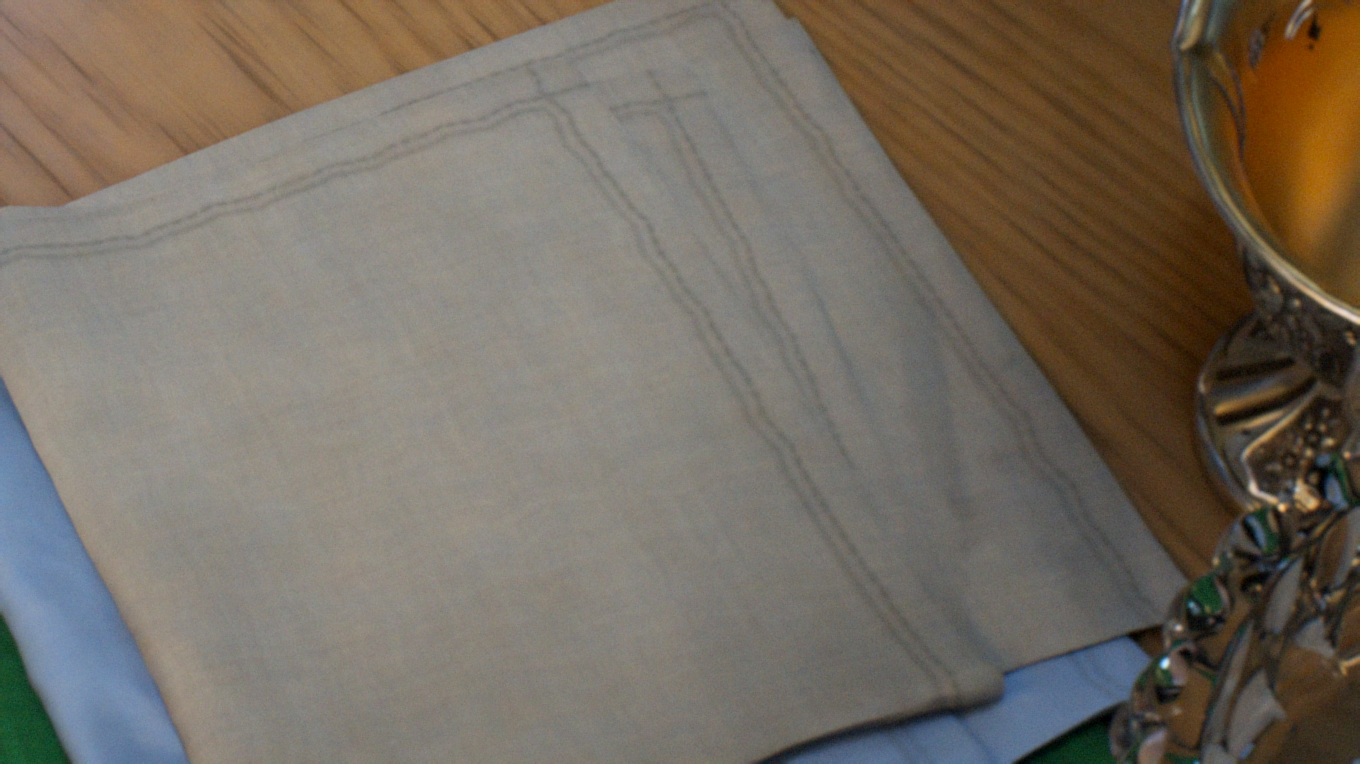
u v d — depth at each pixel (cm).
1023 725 49.8
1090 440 54.1
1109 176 57.5
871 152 57.6
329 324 53.8
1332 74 51.5
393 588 50.6
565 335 53.6
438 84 58.7
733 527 51.4
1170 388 54.7
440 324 53.7
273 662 49.4
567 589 50.5
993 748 49.6
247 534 51.0
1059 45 59.4
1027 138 58.1
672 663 49.6
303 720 48.8
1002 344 55.0
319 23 59.9
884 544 51.5
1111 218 56.9
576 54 59.1
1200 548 52.8
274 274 55.0
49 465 51.9
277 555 50.8
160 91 59.0
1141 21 59.7
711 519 51.4
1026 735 49.6
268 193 56.7
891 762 49.1
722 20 59.6
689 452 52.2
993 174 57.6
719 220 56.0
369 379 53.0
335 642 49.9
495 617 50.2
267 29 59.9
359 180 56.7
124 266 55.5
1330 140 52.1
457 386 52.9
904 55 59.3
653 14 59.8
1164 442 54.0
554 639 49.9
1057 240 56.7
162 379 53.1
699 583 50.6
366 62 59.4
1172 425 54.3
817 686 49.3
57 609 50.3
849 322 54.9
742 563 50.9
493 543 51.0
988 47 59.4
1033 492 53.0
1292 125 51.6
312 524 51.3
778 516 51.6
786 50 59.1
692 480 51.9
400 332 53.6
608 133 57.2
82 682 49.5
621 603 50.3
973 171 57.6
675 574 50.7
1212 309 55.7
